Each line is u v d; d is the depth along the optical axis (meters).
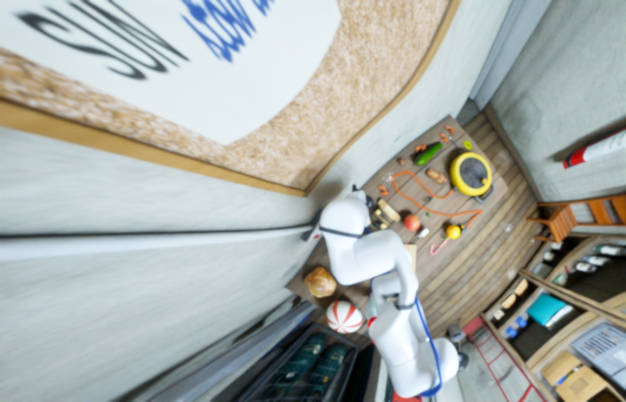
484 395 1.632
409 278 0.234
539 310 1.521
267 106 0.156
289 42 0.147
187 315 0.413
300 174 0.229
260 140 0.168
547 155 1.373
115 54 0.127
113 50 0.126
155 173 0.171
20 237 0.186
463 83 0.523
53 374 0.374
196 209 0.203
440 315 2.005
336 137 0.231
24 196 0.167
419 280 0.859
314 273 0.664
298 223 0.364
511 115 1.345
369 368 1.576
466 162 0.693
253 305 0.634
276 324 0.821
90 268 0.225
